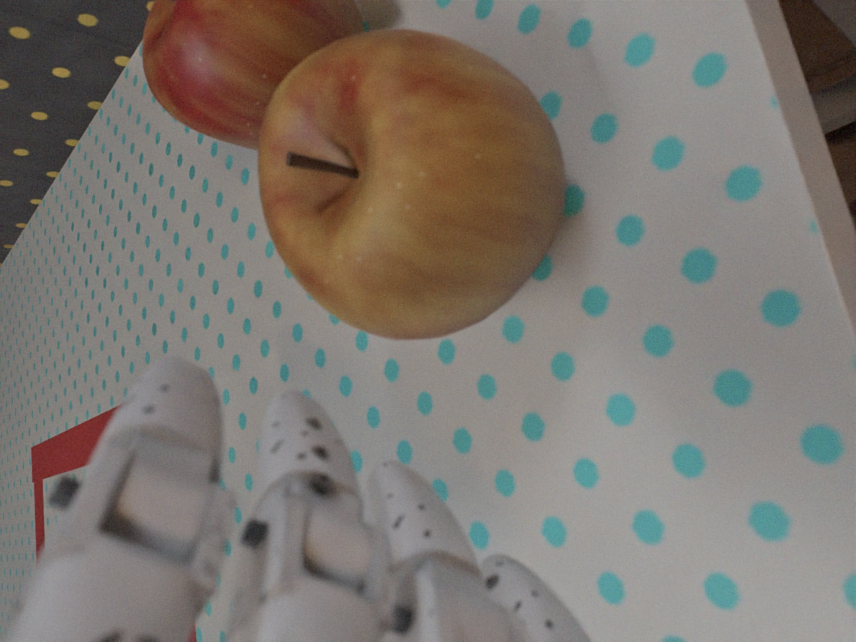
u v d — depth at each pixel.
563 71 0.167
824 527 0.120
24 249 0.611
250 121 0.200
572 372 0.162
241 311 0.291
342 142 0.142
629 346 0.151
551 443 0.166
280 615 0.063
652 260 0.147
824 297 0.122
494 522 0.179
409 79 0.124
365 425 0.222
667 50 0.146
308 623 0.062
